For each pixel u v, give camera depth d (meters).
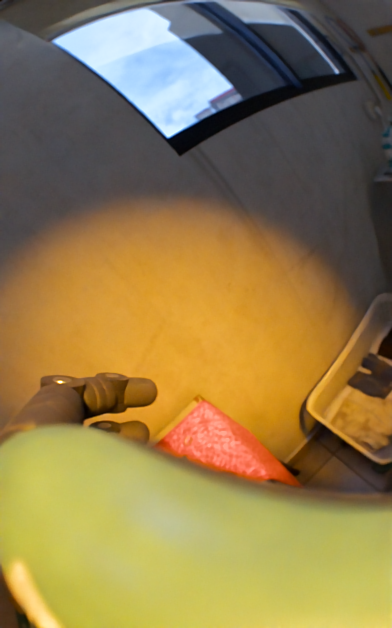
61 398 0.070
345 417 0.699
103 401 0.106
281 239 0.543
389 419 0.569
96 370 0.460
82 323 0.422
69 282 0.390
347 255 0.669
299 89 0.439
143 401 0.130
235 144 0.422
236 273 0.522
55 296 0.386
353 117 0.520
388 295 0.707
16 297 0.353
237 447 0.387
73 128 0.292
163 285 0.465
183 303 0.494
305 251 0.586
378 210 0.696
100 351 0.452
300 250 0.578
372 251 0.735
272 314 0.600
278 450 0.848
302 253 0.584
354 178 0.595
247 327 0.579
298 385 0.747
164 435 0.532
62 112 0.267
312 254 0.600
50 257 0.361
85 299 0.411
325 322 0.708
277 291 0.585
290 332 0.649
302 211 0.545
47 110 0.251
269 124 0.431
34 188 0.306
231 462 0.371
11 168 0.270
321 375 0.794
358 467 0.732
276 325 0.618
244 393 0.648
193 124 0.433
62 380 0.092
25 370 0.395
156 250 0.438
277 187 0.495
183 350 0.527
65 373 0.433
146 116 0.387
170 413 0.567
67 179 0.327
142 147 0.359
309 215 0.558
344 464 0.789
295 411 0.795
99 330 0.439
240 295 0.543
